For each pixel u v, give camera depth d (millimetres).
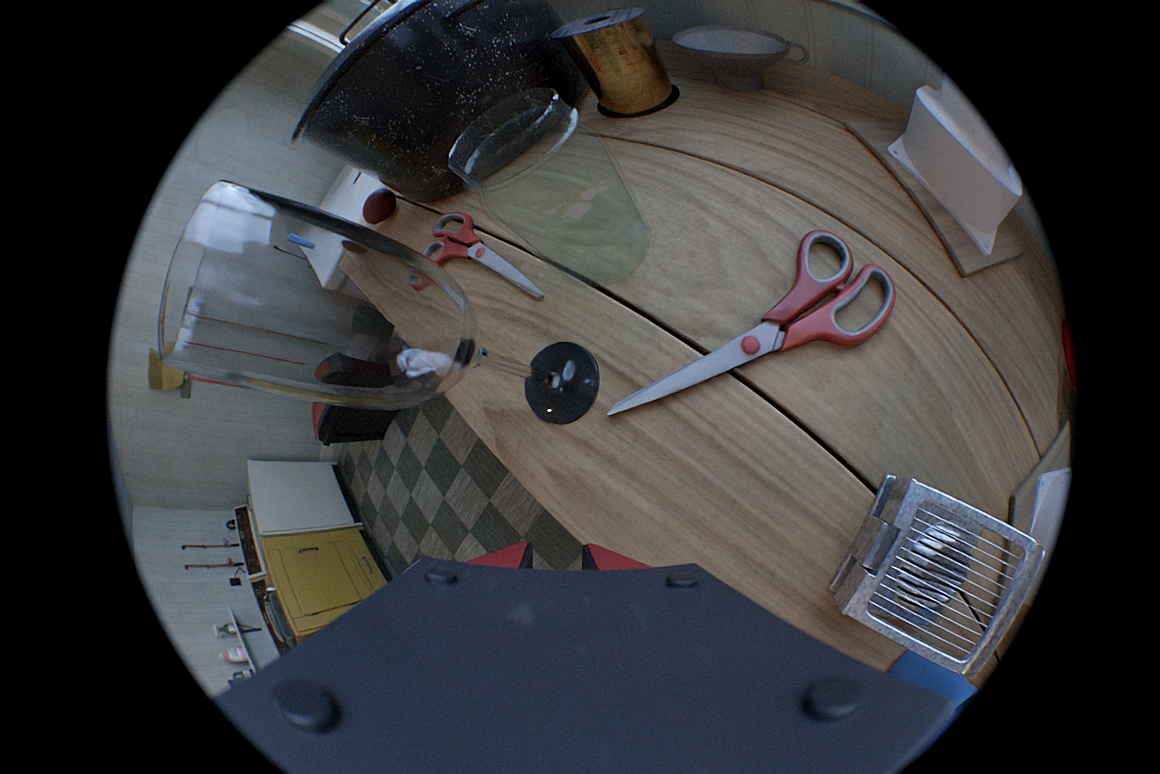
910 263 119
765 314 158
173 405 537
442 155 228
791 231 160
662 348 191
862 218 135
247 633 594
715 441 173
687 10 143
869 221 133
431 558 55
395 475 1647
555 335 223
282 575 926
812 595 133
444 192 290
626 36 120
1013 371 62
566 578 54
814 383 151
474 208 286
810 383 152
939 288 107
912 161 91
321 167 827
